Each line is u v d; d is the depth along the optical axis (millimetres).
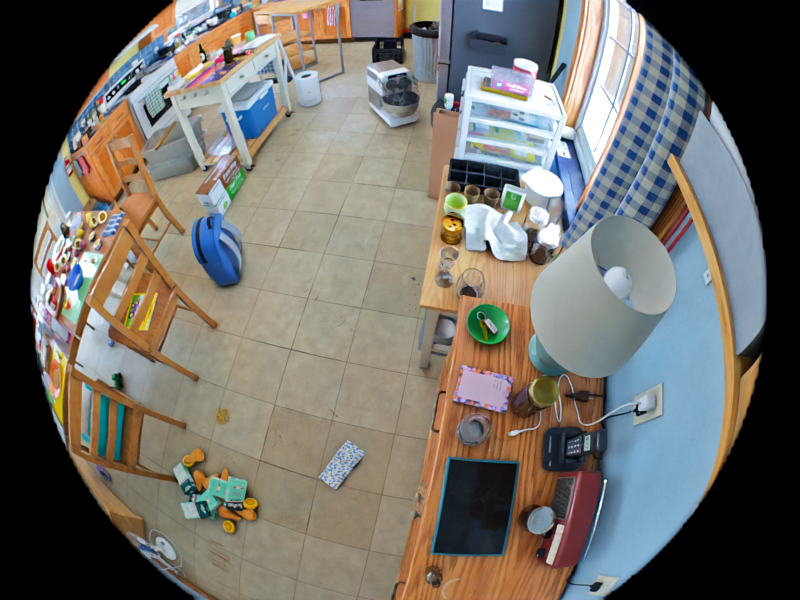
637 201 560
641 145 551
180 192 2390
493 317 872
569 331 535
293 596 1071
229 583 1049
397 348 1748
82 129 1696
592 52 1023
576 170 1344
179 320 1824
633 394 639
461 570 570
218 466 1421
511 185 1188
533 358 809
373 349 1746
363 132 2628
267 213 2210
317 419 1570
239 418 1557
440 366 1698
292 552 1221
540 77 1615
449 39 1546
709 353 386
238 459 1450
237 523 1273
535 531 547
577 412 745
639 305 610
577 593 428
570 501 545
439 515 638
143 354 1528
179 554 1083
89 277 1098
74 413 639
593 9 790
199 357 1712
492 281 1118
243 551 1190
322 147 2543
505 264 1150
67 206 1936
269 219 2182
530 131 1187
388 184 2311
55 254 1192
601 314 465
